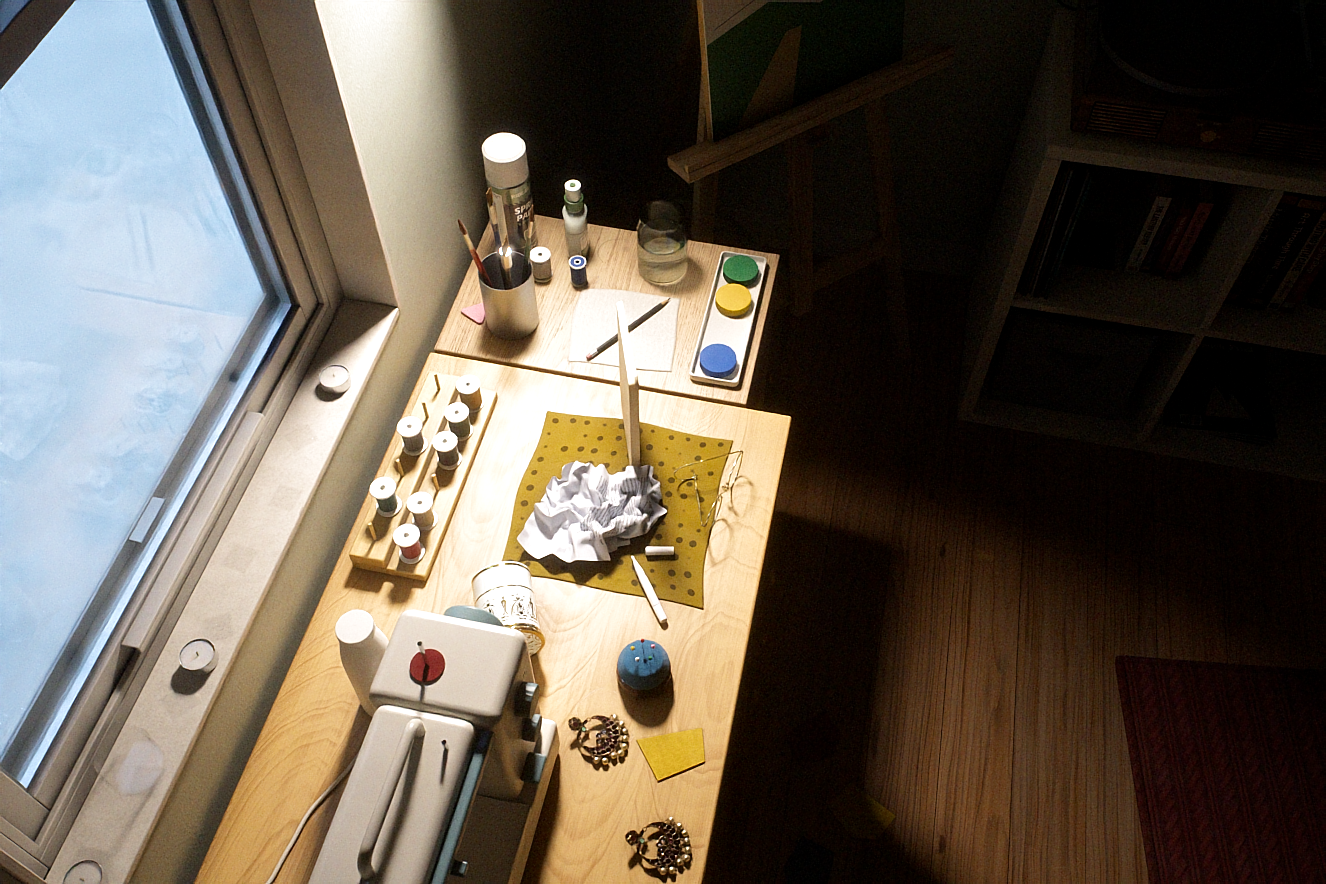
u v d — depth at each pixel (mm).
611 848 1369
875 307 2860
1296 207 2132
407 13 1553
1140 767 2201
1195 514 2528
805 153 2161
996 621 2377
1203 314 2292
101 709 1295
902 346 2715
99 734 1281
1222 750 2221
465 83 1808
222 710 1381
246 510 1483
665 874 1353
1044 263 2275
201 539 1398
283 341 1556
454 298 1922
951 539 2485
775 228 2920
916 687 2293
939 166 2690
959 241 2851
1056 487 2564
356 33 1416
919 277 2918
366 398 1633
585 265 1863
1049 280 2311
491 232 1954
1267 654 2344
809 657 2325
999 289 2332
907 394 2707
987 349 2468
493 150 1774
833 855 2106
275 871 1347
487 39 1873
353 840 1084
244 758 1462
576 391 1752
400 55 1553
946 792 2176
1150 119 1995
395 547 1579
